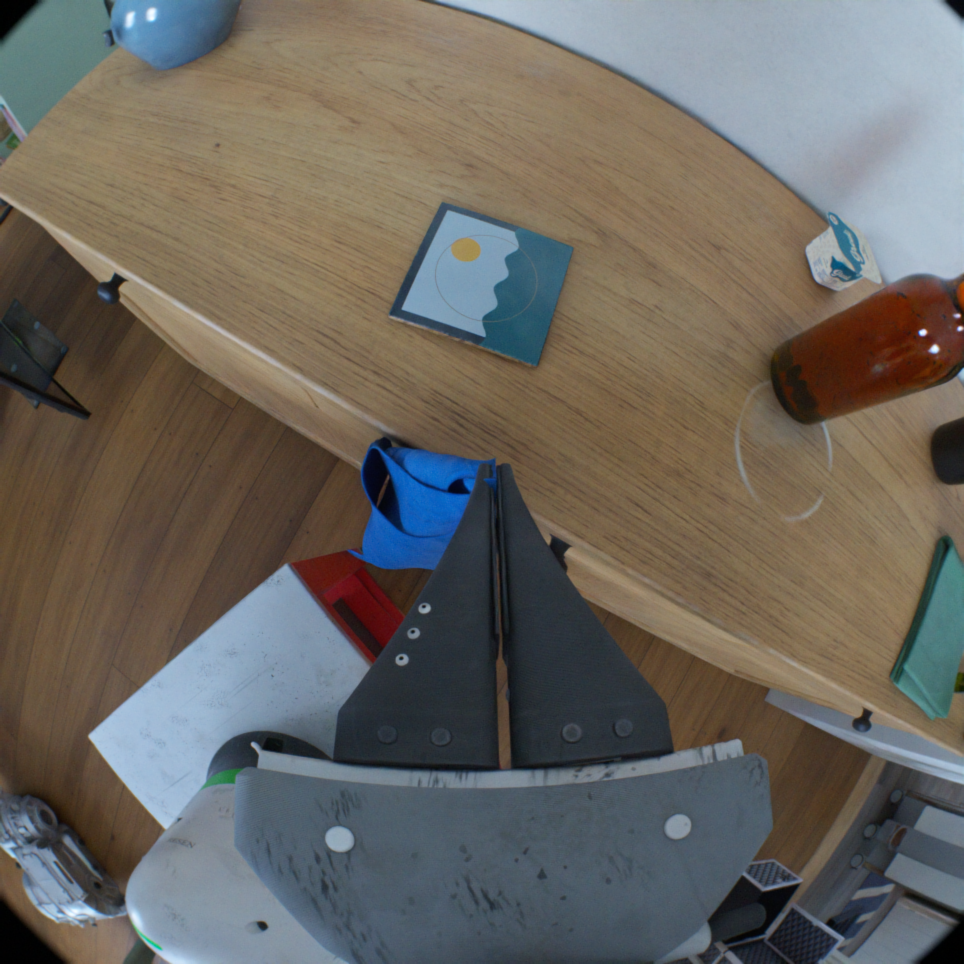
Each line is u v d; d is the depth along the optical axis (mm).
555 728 94
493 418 286
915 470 350
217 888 161
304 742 376
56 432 938
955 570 328
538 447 288
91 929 614
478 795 79
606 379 301
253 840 67
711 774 79
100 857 748
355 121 300
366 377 277
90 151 260
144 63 279
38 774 756
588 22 320
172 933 123
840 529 321
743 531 304
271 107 292
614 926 57
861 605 317
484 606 119
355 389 275
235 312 268
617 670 104
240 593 989
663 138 346
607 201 322
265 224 279
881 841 1067
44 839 588
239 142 283
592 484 290
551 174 318
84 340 982
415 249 292
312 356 273
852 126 267
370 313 282
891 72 183
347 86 305
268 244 277
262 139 287
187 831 200
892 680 317
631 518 291
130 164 266
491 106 321
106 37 182
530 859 69
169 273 263
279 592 396
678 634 795
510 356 287
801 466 320
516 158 316
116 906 617
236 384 838
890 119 228
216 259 270
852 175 316
